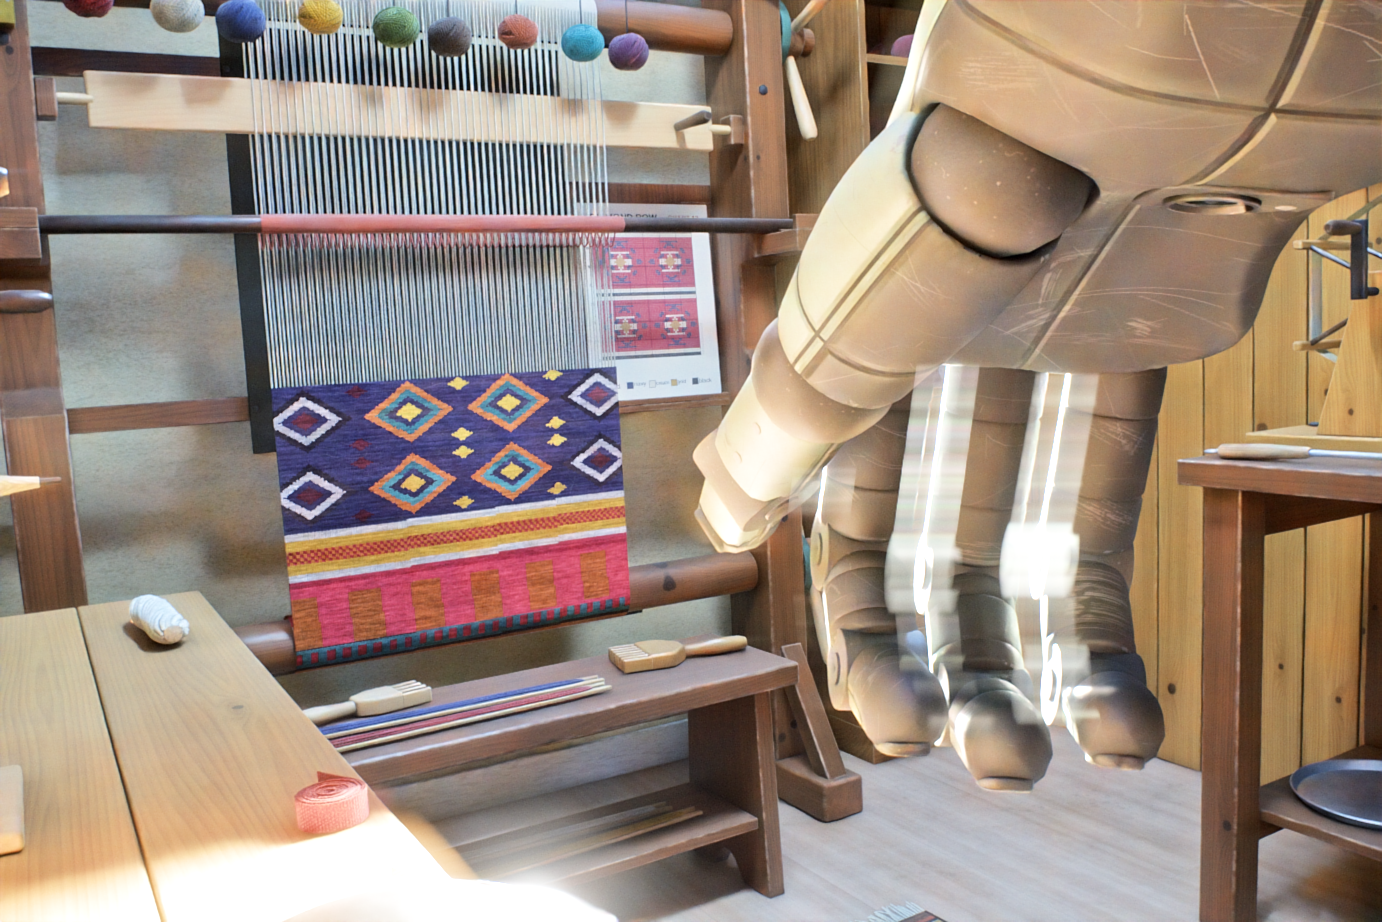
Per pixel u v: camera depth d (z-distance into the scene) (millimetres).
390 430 2005
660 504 2648
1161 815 2258
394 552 2025
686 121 2189
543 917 277
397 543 2026
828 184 2539
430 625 2068
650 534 2641
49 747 840
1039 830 2225
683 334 2416
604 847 1915
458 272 2183
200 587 2158
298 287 2037
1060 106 123
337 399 1955
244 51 1843
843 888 2034
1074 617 197
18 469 1695
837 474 205
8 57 1646
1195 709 2457
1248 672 1752
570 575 2201
